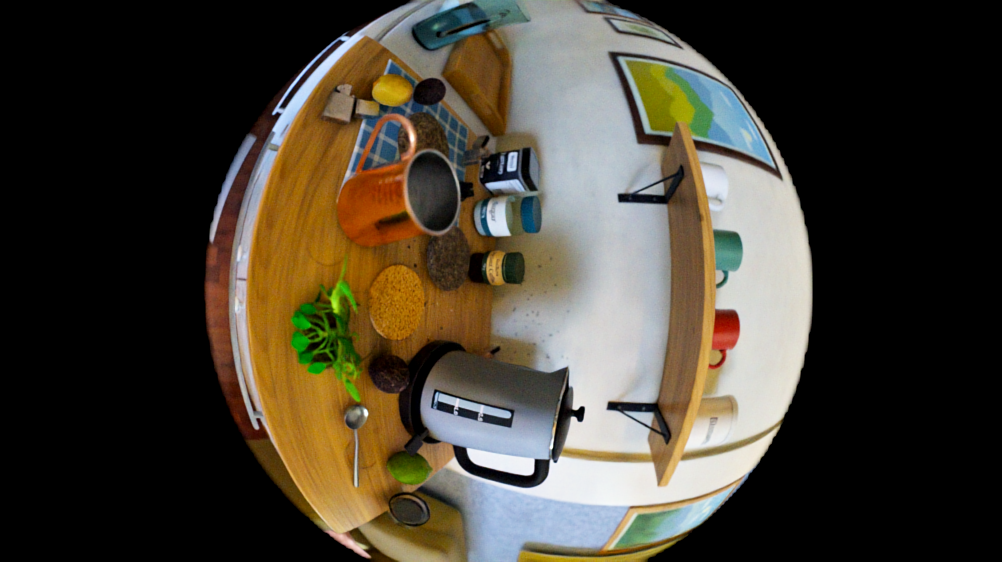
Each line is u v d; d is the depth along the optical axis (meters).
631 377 0.470
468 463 0.325
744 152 0.337
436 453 0.365
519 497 0.540
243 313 0.238
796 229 0.256
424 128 0.288
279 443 0.113
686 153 0.281
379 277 0.261
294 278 0.163
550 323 0.545
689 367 0.298
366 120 0.205
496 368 0.320
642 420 0.449
